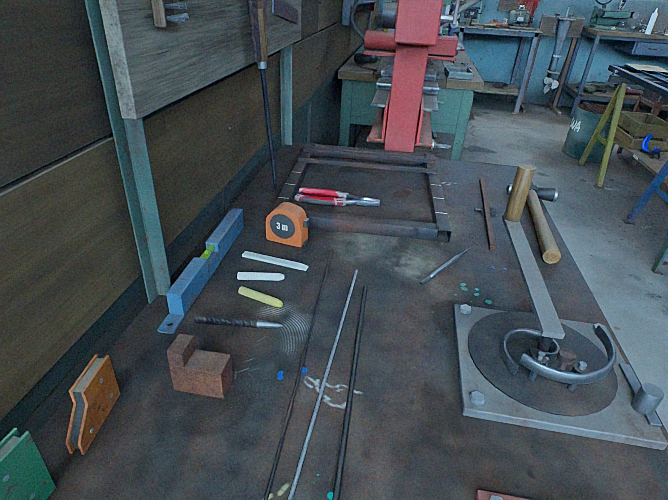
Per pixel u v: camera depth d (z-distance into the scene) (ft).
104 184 1.728
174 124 2.197
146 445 1.472
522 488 1.406
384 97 4.480
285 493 1.358
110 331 2.057
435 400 1.685
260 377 1.741
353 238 2.697
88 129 1.600
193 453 1.455
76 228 1.606
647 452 1.537
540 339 1.798
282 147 4.036
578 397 1.663
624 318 6.619
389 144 4.487
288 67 3.758
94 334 1.879
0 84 1.231
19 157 1.325
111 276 1.850
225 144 2.870
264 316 2.049
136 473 1.389
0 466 1.128
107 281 1.828
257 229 2.735
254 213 2.914
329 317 2.065
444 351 1.910
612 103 10.816
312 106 5.651
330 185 3.359
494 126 15.196
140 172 1.817
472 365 1.794
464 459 1.483
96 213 1.704
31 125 1.352
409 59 4.055
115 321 2.086
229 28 2.232
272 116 3.813
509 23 16.218
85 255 1.673
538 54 17.539
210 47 2.051
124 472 1.390
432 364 1.842
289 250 2.546
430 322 2.068
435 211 2.878
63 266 1.566
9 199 1.309
